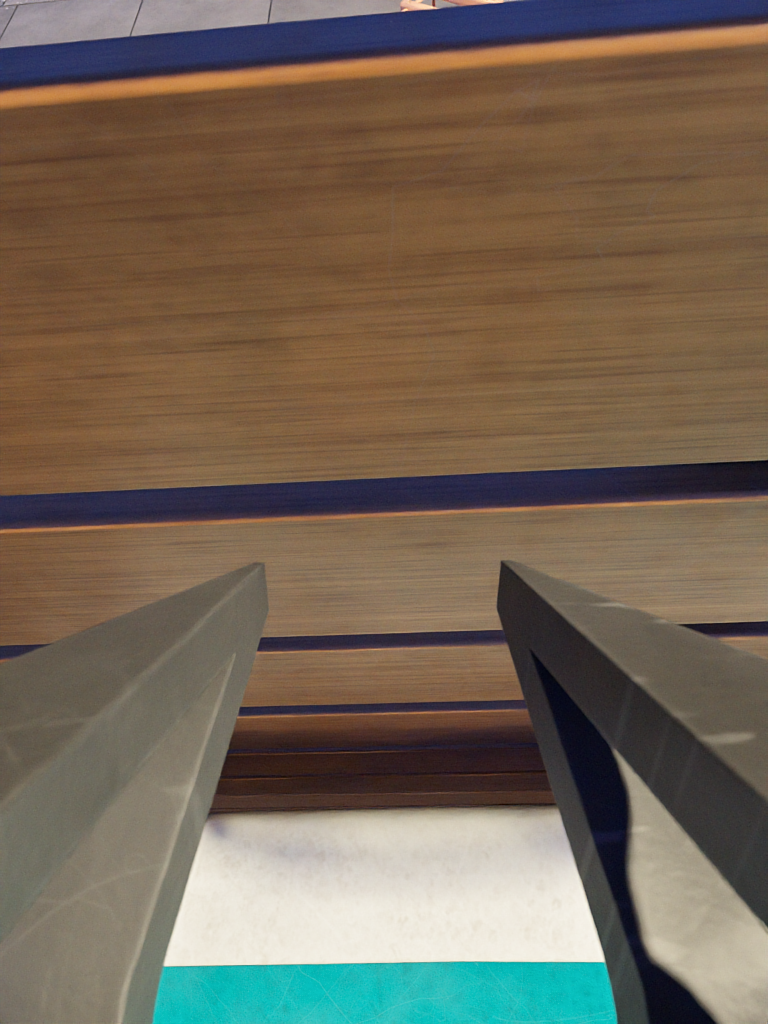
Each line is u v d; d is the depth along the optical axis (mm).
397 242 127
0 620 297
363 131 109
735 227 125
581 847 84
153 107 105
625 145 111
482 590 271
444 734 510
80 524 224
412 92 103
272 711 458
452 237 126
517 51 99
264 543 234
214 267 132
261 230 125
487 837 440
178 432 178
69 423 175
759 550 241
